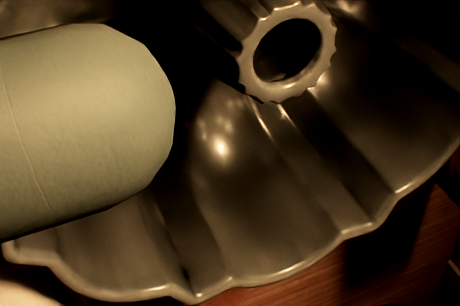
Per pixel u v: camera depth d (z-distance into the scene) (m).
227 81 0.273
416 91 0.361
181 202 0.362
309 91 0.387
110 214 0.336
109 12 0.314
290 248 0.355
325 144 0.383
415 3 0.358
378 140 0.368
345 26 0.380
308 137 0.391
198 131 0.384
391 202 0.350
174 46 0.300
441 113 0.350
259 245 0.356
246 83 0.263
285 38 0.280
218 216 0.362
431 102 0.354
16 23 0.306
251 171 0.385
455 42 0.346
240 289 0.502
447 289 0.659
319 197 0.363
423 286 0.647
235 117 0.389
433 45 0.354
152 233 0.336
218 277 0.333
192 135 0.382
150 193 0.366
